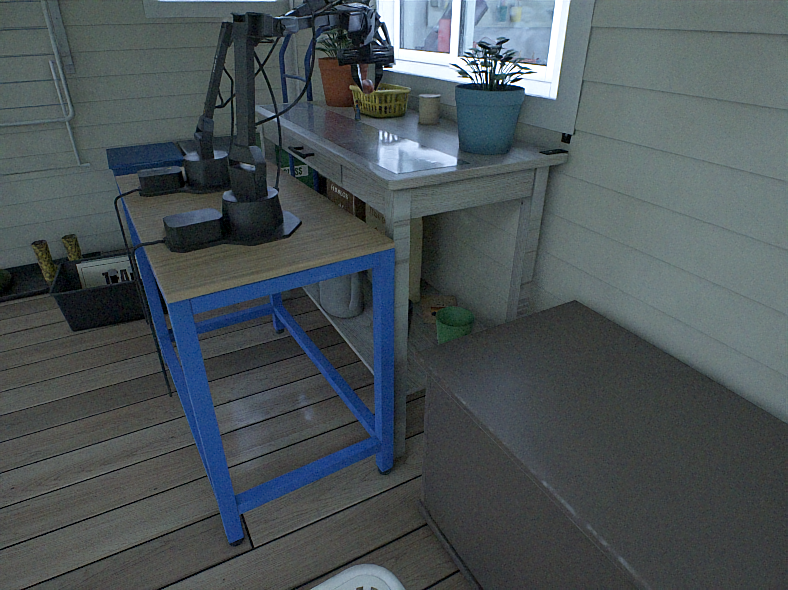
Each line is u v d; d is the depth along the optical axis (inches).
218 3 100.28
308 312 88.22
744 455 32.54
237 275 37.46
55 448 59.68
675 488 30.28
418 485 55.51
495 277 65.56
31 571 46.05
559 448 33.23
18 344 78.84
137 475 56.34
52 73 91.25
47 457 58.49
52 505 52.56
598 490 30.21
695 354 42.86
